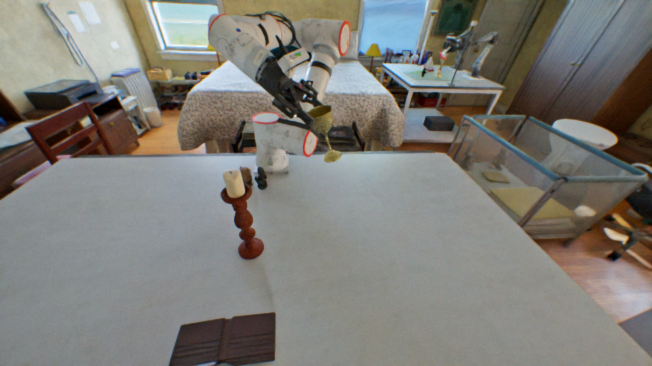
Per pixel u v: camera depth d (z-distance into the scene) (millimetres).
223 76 2486
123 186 883
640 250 1863
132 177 929
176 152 2729
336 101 2187
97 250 659
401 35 3695
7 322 508
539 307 585
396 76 2719
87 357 465
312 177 982
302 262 658
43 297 552
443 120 2951
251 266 641
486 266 674
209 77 2411
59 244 669
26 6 2027
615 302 1510
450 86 2389
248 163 1045
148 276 605
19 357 461
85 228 719
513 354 502
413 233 761
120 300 555
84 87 2143
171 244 686
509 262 688
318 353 488
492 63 4067
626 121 2552
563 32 2757
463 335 527
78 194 838
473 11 3522
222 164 1030
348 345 502
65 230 709
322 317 544
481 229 788
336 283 612
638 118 2563
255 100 2116
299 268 642
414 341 513
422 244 727
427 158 1150
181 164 1016
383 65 3150
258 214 798
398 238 741
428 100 4094
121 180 911
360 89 2312
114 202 814
